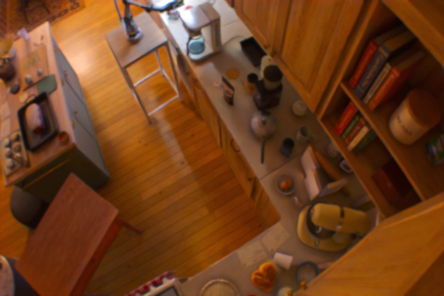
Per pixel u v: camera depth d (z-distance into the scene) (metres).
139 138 2.871
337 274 0.918
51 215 1.749
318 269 1.497
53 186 2.123
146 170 2.735
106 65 3.254
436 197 0.825
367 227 1.323
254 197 2.387
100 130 2.901
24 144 1.755
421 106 0.891
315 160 1.620
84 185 1.846
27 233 2.424
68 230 1.716
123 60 2.138
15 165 1.760
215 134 2.634
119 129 2.909
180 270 2.372
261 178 1.772
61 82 2.189
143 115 2.979
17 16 3.712
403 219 0.930
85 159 2.126
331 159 1.827
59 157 1.908
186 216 2.568
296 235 1.632
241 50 2.175
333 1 0.916
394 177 1.160
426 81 1.022
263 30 1.486
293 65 1.377
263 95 1.792
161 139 2.870
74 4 3.745
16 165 1.760
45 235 1.691
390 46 0.842
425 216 0.743
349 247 1.562
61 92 2.014
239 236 2.505
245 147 1.851
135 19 2.326
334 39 1.011
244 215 2.582
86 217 1.758
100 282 2.292
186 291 1.495
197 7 1.901
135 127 2.920
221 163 2.779
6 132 1.867
